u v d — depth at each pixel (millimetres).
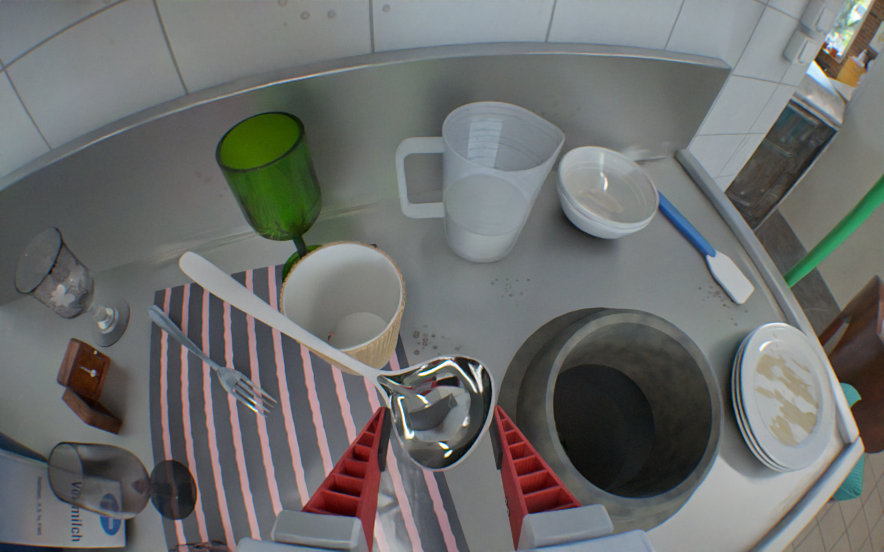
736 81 534
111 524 206
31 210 265
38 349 312
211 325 378
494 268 455
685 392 362
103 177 296
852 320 567
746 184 1362
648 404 457
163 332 364
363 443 142
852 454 307
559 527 88
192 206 387
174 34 248
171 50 259
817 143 1048
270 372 359
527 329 414
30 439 244
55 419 272
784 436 327
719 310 447
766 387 364
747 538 279
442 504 307
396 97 375
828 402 341
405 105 387
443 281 439
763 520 289
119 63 239
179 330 358
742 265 495
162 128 293
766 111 636
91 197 305
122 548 218
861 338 507
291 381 357
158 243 407
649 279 465
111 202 325
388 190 487
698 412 336
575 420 852
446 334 403
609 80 436
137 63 250
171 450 294
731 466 331
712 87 492
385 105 379
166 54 259
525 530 90
